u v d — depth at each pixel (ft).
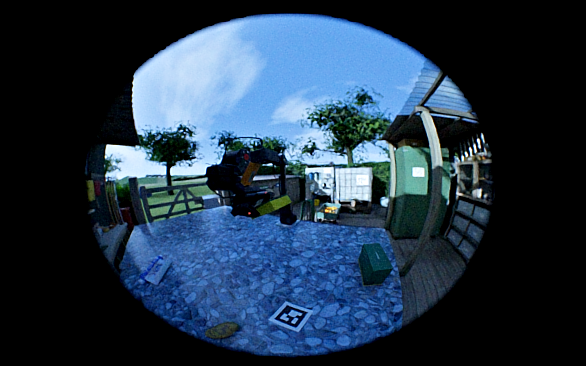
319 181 14.268
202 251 1.428
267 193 1.107
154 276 0.414
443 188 2.615
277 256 1.507
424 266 1.639
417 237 3.580
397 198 4.776
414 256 1.733
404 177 3.934
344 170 9.396
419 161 3.294
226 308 0.467
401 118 2.466
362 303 0.470
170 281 0.548
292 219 2.690
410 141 3.511
